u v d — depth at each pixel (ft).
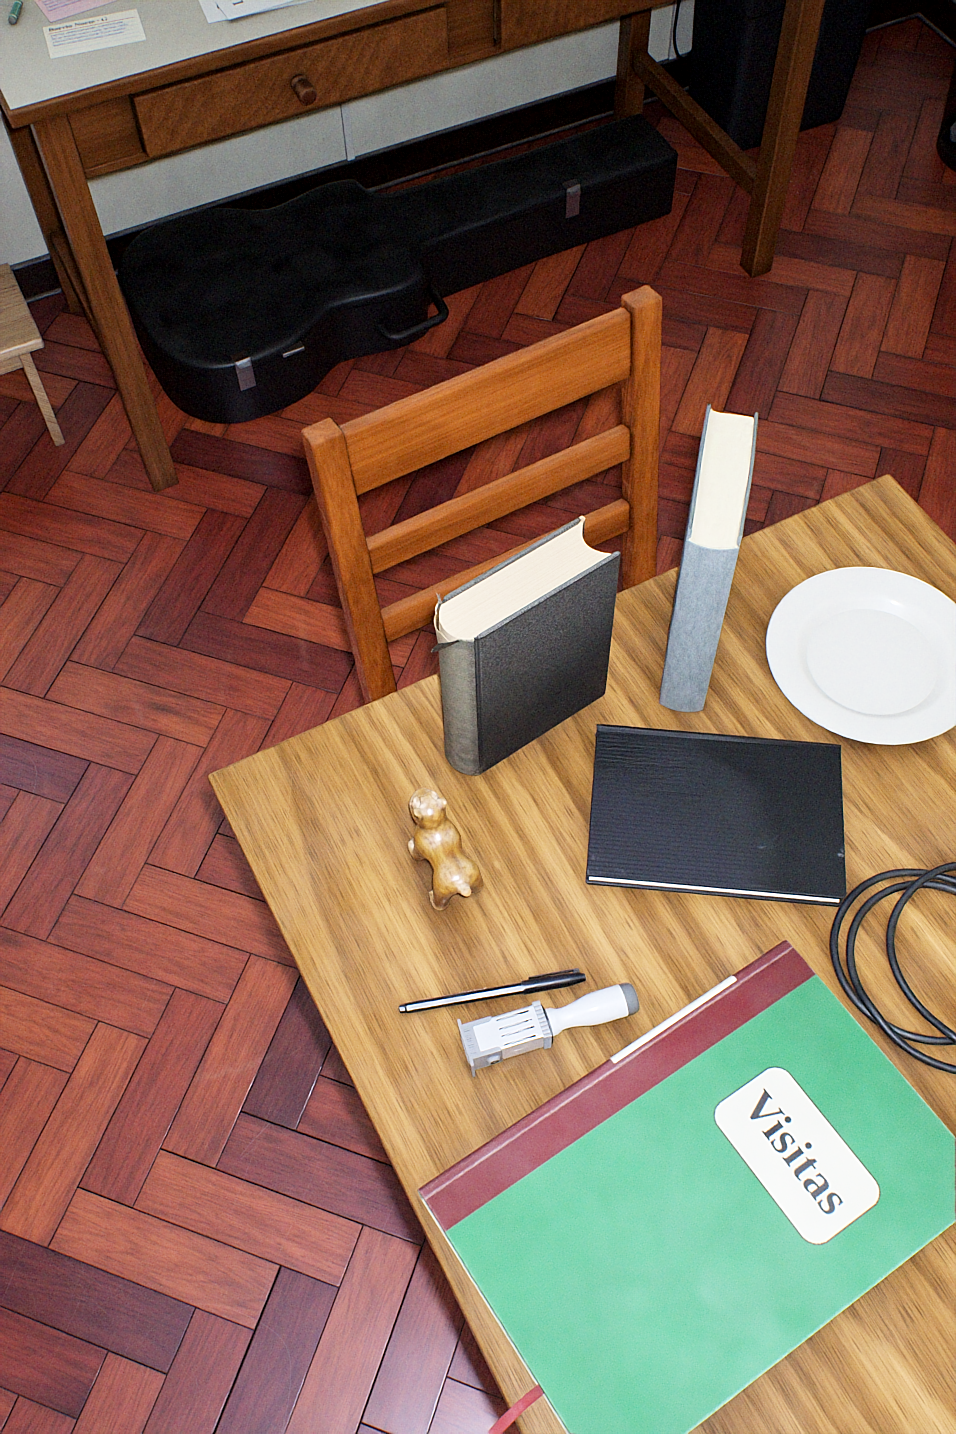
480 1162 3.111
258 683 6.883
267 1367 5.185
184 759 6.653
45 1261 5.413
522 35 6.289
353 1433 5.056
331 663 6.937
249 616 7.112
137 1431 5.079
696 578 3.348
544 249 8.453
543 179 8.205
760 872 3.517
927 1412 2.893
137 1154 5.630
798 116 7.518
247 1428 5.075
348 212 8.088
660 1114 3.157
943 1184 3.056
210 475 7.655
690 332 8.171
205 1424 5.086
